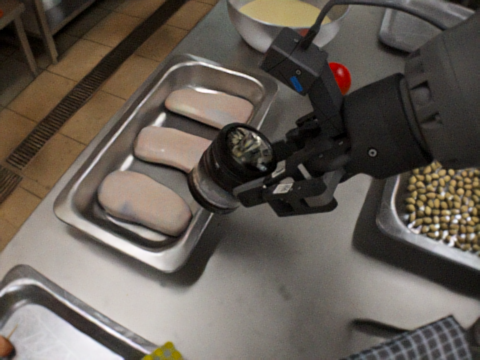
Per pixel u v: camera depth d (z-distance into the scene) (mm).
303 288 431
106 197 488
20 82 1929
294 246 466
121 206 480
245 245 467
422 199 496
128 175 507
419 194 510
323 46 719
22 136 1692
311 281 437
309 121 373
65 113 1799
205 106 588
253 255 459
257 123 540
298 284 435
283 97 629
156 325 403
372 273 441
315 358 379
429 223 473
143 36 2180
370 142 283
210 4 2384
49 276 434
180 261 412
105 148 510
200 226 440
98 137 574
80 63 2019
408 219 485
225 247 465
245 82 604
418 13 272
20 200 1476
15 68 2005
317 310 414
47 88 1896
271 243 469
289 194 303
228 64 681
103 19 2287
